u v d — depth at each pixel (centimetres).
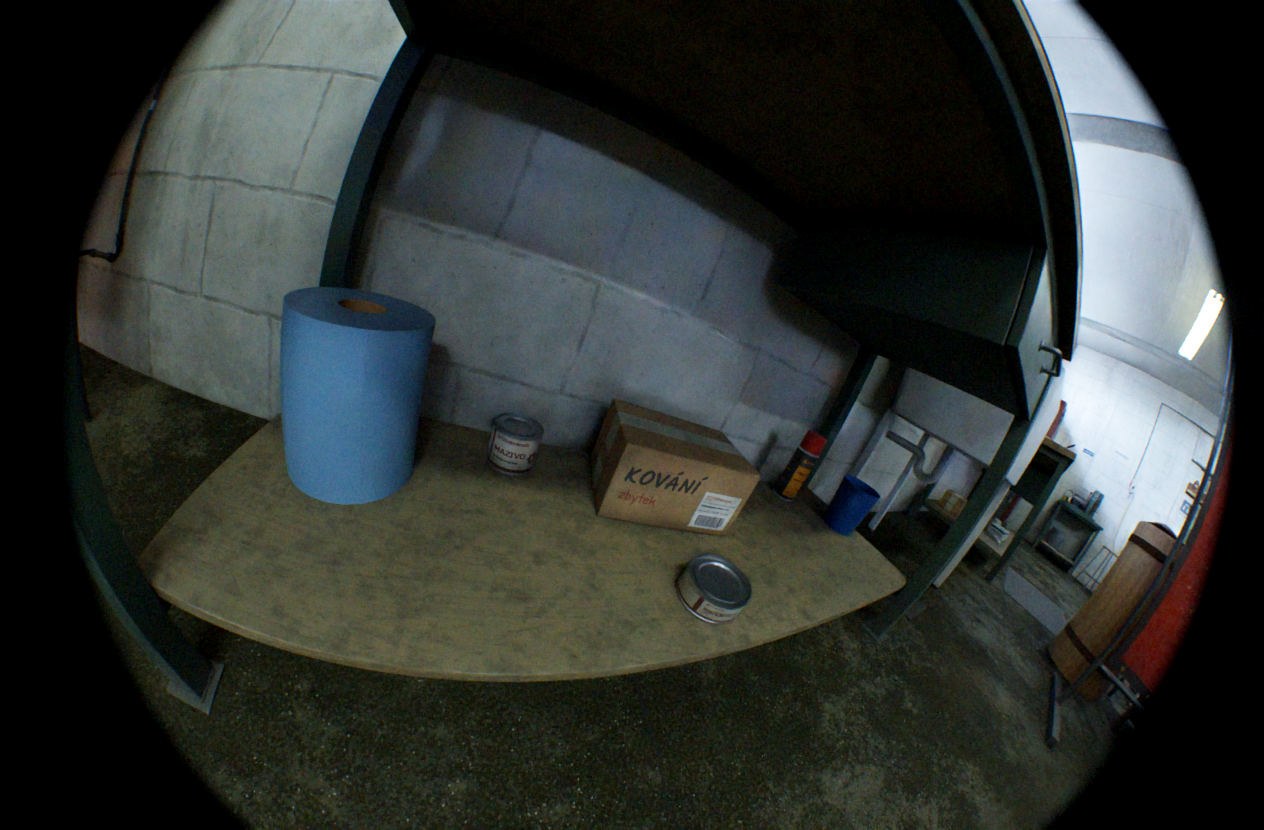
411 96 34.4
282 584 17.8
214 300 34.5
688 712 37.9
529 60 36.3
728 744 33.7
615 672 28.1
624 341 71.9
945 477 195.3
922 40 13.5
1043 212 18.5
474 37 31.4
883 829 18.4
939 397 80.2
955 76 14.8
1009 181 21.3
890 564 69.2
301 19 18.2
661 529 53.9
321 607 18.7
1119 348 188.9
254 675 15.3
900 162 31.9
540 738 28.1
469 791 18.8
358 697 21.9
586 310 66.4
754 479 54.6
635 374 75.9
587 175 55.1
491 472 49.5
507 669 23.3
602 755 28.5
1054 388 49.7
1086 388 253.5
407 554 29.2
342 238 37.7
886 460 138.0
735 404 89.4
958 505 152.7
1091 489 224.6
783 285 65.4
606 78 40.2
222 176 25.9
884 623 62.9
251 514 20.5
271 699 14.7
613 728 32.6
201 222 26.9
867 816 21.3
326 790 10.6
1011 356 28.5
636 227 62.5
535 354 66.5
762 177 57.3
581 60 36.3
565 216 57.3
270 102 24.8
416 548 30.5
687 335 76.2
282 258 39.5
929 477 95.3
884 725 38.5
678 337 75.7
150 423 23.8
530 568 35.9
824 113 31.0
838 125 31.9
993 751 27.3
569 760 26.6
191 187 22.2
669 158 58.1
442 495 39.9
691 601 38.5
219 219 29.2
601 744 29.9
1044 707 35.3
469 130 44.3
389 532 30.3
